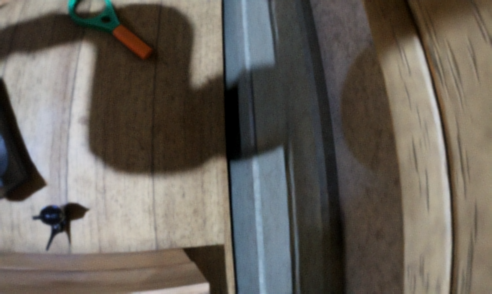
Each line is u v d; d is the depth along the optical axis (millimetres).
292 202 218
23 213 210
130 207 265
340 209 173
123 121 278
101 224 247
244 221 341
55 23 256
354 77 161
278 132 259
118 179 265
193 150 308
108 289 147
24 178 201
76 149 250
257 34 307
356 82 159
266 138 284
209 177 310
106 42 283
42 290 126
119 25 282
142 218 268
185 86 318
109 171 262
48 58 248
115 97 279
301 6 197
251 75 322
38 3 247
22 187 215
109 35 286
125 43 284
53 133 241
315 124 180
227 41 421
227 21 425
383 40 50
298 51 197
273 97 269
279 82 257
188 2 343
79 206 241
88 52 272
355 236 157
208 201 304
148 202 274
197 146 311
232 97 391
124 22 297
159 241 271
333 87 181
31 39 240
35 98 236
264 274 279
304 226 188
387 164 136
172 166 294
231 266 300
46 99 242
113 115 274
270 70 275
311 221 180
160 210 278
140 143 283
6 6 226
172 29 325
